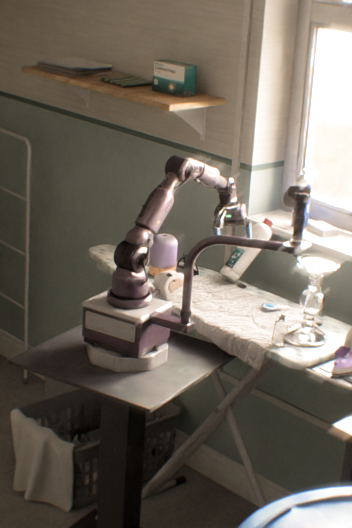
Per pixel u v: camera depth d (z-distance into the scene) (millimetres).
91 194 4424
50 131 4554
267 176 3799
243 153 3748
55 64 4083
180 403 4251
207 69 3800
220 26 3714
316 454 3754
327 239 3587
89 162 4395
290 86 3745
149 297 3153
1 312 5105
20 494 3976
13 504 3907
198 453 4203
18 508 3884
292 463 3851
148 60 4019
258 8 3570
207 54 3786
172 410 4185
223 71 3745
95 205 4418
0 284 5066
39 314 4868
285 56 3683
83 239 4520
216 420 3674
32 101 4611
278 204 3884
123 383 3056
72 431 4274
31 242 4810
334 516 2387
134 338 3084
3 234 4968
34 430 3884
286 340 3216
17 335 5038
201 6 3763
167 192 3144
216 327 3285
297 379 3757
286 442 3854
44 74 4076
